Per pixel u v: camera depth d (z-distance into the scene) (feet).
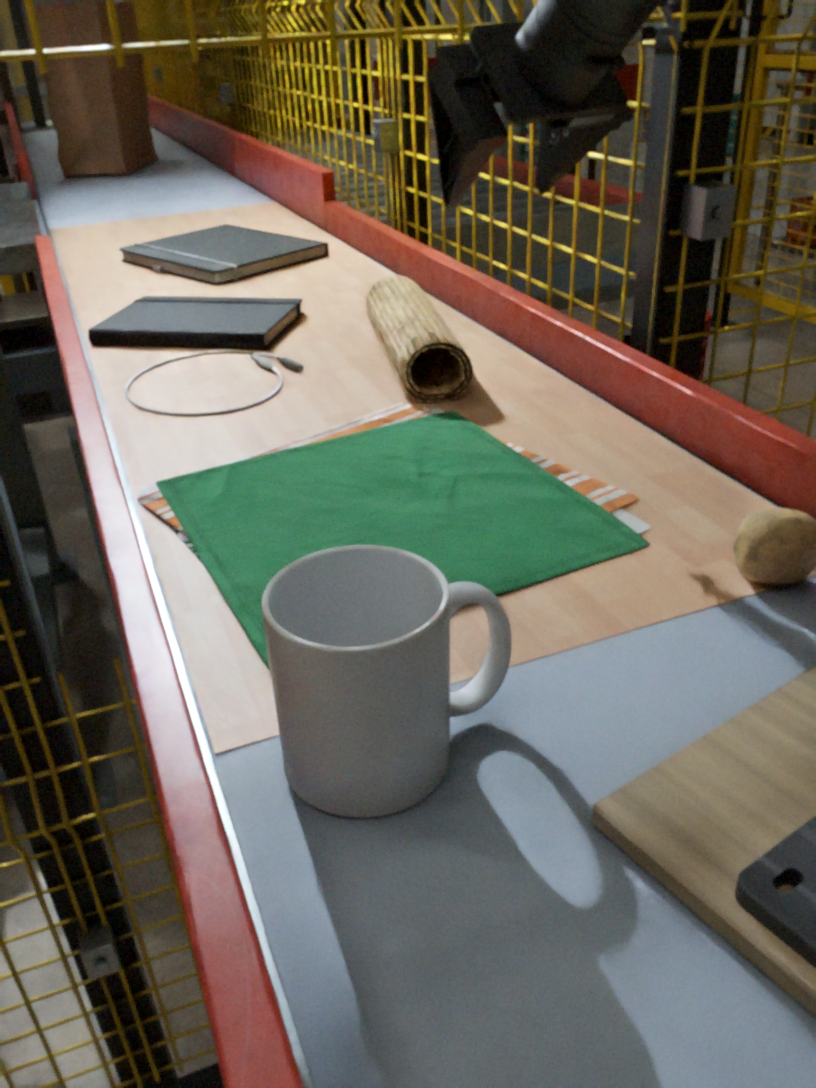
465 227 6.809
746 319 13.066
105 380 3.035
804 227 13.819
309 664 1.216
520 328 3.129
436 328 2.757
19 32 6.321
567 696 1.570
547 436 2.495
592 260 3.087
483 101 2.000
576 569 1.905
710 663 1.630
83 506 8.913
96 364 3.180
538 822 1.332
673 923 1.177
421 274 3.844
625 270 2.897
